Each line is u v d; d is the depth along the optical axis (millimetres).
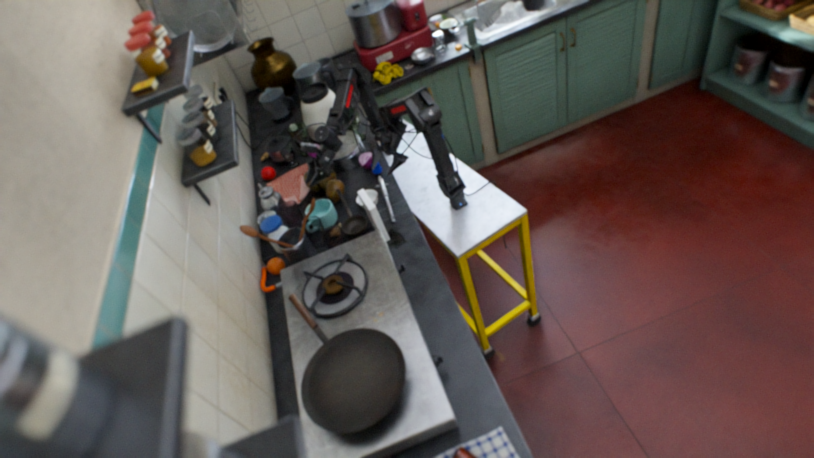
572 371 1965
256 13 2522
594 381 1913
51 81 901
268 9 2525
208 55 1808
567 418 1847
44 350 395
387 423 1098
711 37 2675
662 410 1772
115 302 809
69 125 899
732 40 2710
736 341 1863
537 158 2908
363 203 1621
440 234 1642
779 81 2453
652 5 2553
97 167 934
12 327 377
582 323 2096
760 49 2547
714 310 1970
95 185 901
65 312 693
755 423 1661
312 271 1507
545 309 2195
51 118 853
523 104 2730
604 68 2729
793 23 2256
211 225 1390
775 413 1665
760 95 2595
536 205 2649
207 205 1426
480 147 2847
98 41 1169
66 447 393
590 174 2692
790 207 2193
